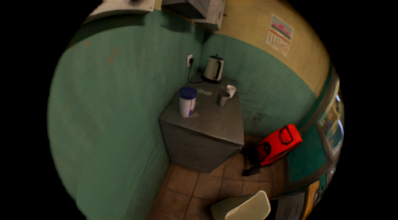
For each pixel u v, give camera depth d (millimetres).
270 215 460
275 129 1196
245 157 1168
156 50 245
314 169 309
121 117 208
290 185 635
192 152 596
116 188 183
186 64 566
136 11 69
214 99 595
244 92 1001
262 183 879
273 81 767
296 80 596
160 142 555
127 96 210
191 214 619
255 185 870
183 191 804
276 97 872
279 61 584
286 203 304
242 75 872
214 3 231
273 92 850
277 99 882
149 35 177
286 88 734
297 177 587
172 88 500
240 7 334
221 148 467
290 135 545
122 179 226
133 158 297
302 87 591
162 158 668
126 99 210
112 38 83
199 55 798
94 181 96
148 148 413
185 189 823
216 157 561
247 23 455
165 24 202
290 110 879
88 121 101
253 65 751
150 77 283
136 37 142
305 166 526
